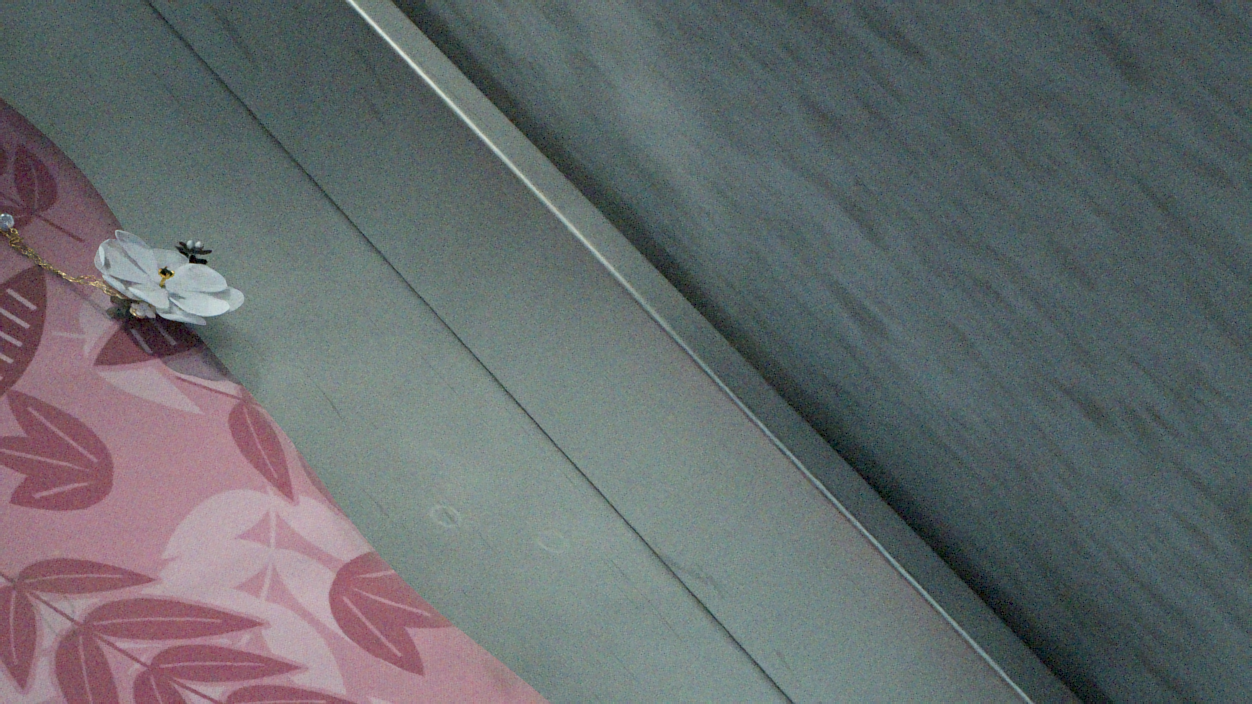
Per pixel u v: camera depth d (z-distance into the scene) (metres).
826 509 1.027
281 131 1.219
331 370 1.131
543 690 1.037
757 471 1.049
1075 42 0.951
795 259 1.064
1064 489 0.991
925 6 0.995
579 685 1.043
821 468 1.033
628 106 1.113
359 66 1.173
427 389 1.136
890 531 1.018
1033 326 0.988
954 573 1.011
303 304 1.155
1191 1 0.915
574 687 1.042
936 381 1.025
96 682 0.992
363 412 1.118
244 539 1.054
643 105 1.107
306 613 1.036
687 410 1.070
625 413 1.095
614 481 1.107
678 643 1.069
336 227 1.193
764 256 1.075
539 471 1.117
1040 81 0.965
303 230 1.187
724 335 1.099
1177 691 0.972
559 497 1.109
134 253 1.133
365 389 1.128
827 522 1.028
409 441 1.113
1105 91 0.946
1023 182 0.979
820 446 1.041
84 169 1.183
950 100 0.995
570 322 1.108
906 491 1.046
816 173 1.048
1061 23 0.954
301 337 1.141
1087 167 0.958
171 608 1.024
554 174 1.119
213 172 1.200
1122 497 0.973
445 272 1.158
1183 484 0.954
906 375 1.035
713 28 1.072
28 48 1.231
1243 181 0.913
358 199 1.190
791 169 1.057
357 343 1.146
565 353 1.114
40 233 1.147
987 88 0.982
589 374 1.106
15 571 1.020
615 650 1.059
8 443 1.063
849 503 1.023
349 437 1.107
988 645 0.988
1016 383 0.998
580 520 1.103
